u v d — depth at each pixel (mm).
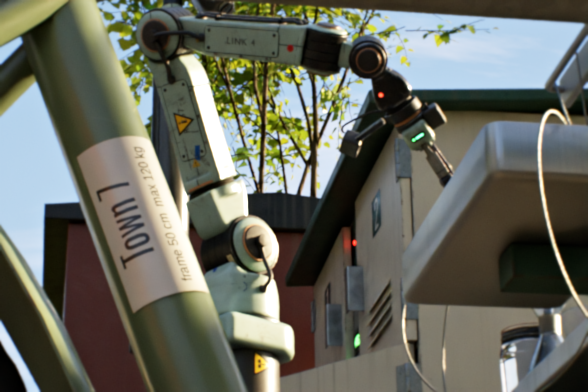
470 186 1191
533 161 1146
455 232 1245
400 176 2755
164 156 2076
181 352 558
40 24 625
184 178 1987
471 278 1344
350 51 1882
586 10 815
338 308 3243
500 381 2634
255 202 3882
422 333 2646
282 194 3901
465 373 2630
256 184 5716
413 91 2777
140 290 571
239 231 1955
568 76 1432
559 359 1720
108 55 624
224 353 564
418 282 1357
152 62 1982
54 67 618
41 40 625
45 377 590
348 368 2718
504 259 1278
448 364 2632
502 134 1151
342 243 3266
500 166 1141
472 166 1188
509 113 2835
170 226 586
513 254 1259
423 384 2612
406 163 2767
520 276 1253
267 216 3872
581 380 1757
